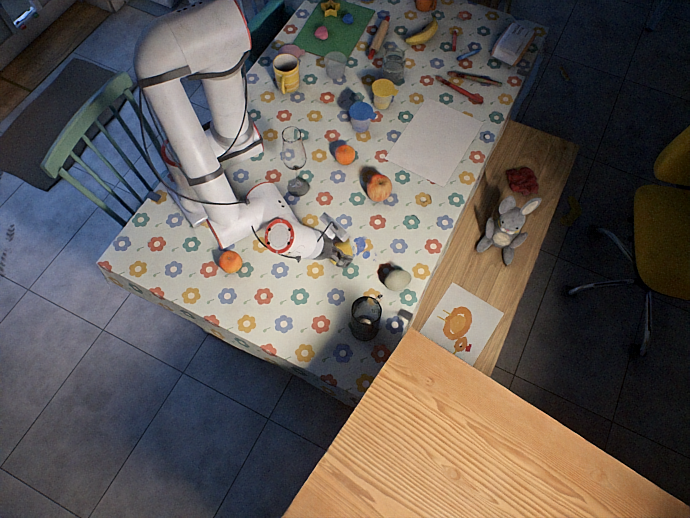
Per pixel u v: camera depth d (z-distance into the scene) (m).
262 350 1.410
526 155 2.040
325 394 2.079
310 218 1.560
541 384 2.104
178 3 3.042
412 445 1.063
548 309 2.243
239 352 2.150
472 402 1.101
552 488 1.030
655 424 2.041
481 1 2.253
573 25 2.994
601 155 2.599
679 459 1.986
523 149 2.052
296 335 1.403
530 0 3.081
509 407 1.097
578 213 2.445
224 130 1.336
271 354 1.400
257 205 1.216
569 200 2.475
